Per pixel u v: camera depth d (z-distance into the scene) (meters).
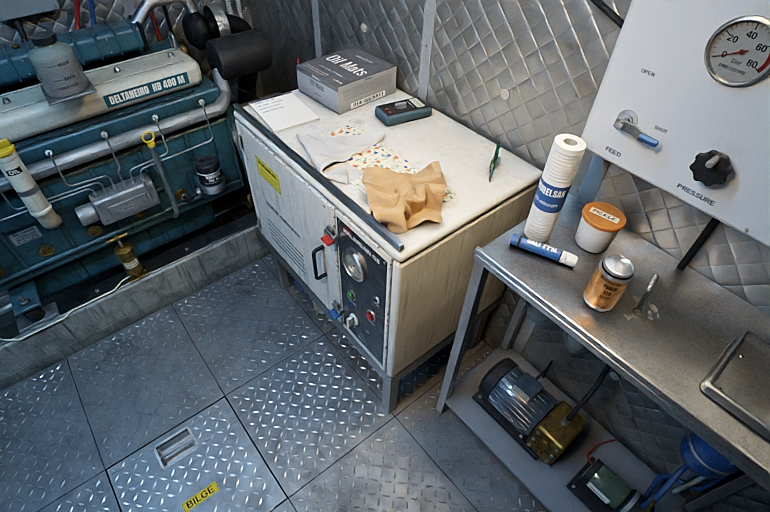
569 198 1.138
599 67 0.941
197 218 1.968
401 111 1.304
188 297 1.934
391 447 1.500
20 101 1.364
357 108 1.385
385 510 1.360
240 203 2.204
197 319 1.853
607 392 1.368
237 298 1.935
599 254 0.998
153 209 1.746
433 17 1.242
